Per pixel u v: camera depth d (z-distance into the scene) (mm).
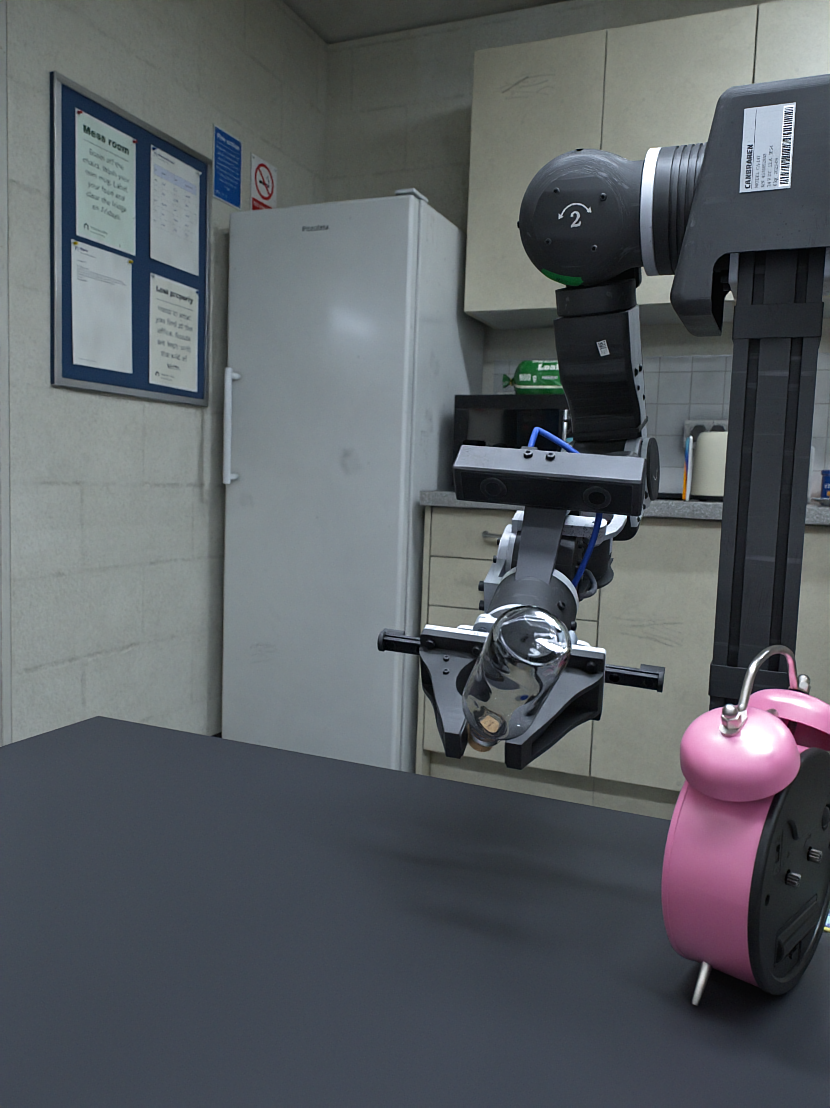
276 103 2909
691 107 2406
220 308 2706
